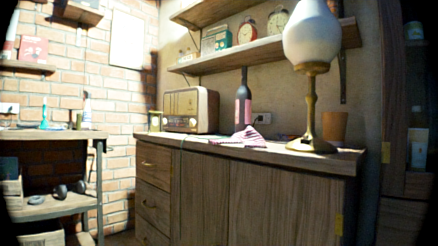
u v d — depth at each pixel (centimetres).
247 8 116.3
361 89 77.3
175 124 117.1
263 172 58.3
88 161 144.3
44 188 116.0
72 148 136.3
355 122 78.7
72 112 135.5
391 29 43.5
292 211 51.9
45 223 114.7
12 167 96.1
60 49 127.8
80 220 139.4
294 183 51.8
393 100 43.5
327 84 86.8
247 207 61.8
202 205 75.9
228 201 67.3
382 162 44.7
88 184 134.4
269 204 56.7
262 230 57.9
